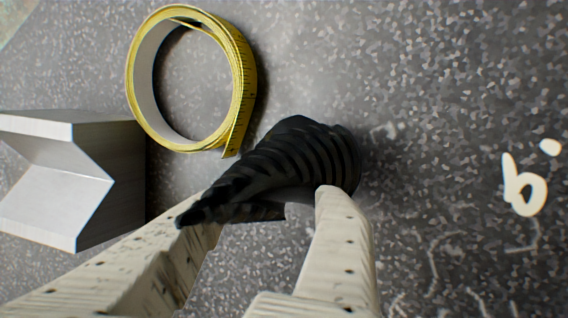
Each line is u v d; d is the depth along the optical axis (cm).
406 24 15.3
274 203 11.1
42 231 18.6
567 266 14.3
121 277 7.5
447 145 15.3
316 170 11.6
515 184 14.5
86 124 17.5
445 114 15.2
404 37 15.4
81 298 6.8
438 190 15.7
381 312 17.4
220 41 17.3
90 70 22.0
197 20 18.5
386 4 15.4
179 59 19.6
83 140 17.5
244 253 19.8
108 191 19.2
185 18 18.2
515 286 15.1
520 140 14.3
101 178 19.7
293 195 11.5
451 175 15.4
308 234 18.2
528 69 13.9
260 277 19.6
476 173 15.1
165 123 20.3
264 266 19.4
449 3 14.6
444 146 15.4
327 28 16.5
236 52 16.9
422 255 16.3
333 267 7.5
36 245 26.2
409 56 15.4
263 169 10.2
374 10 15.6
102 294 7.0
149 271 7.8
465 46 14.6
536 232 14.6
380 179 16.5
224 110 19.0
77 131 17.1
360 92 16.3
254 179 9.8
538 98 13.9
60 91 23.2
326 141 12.6
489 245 15.3
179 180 20.7
